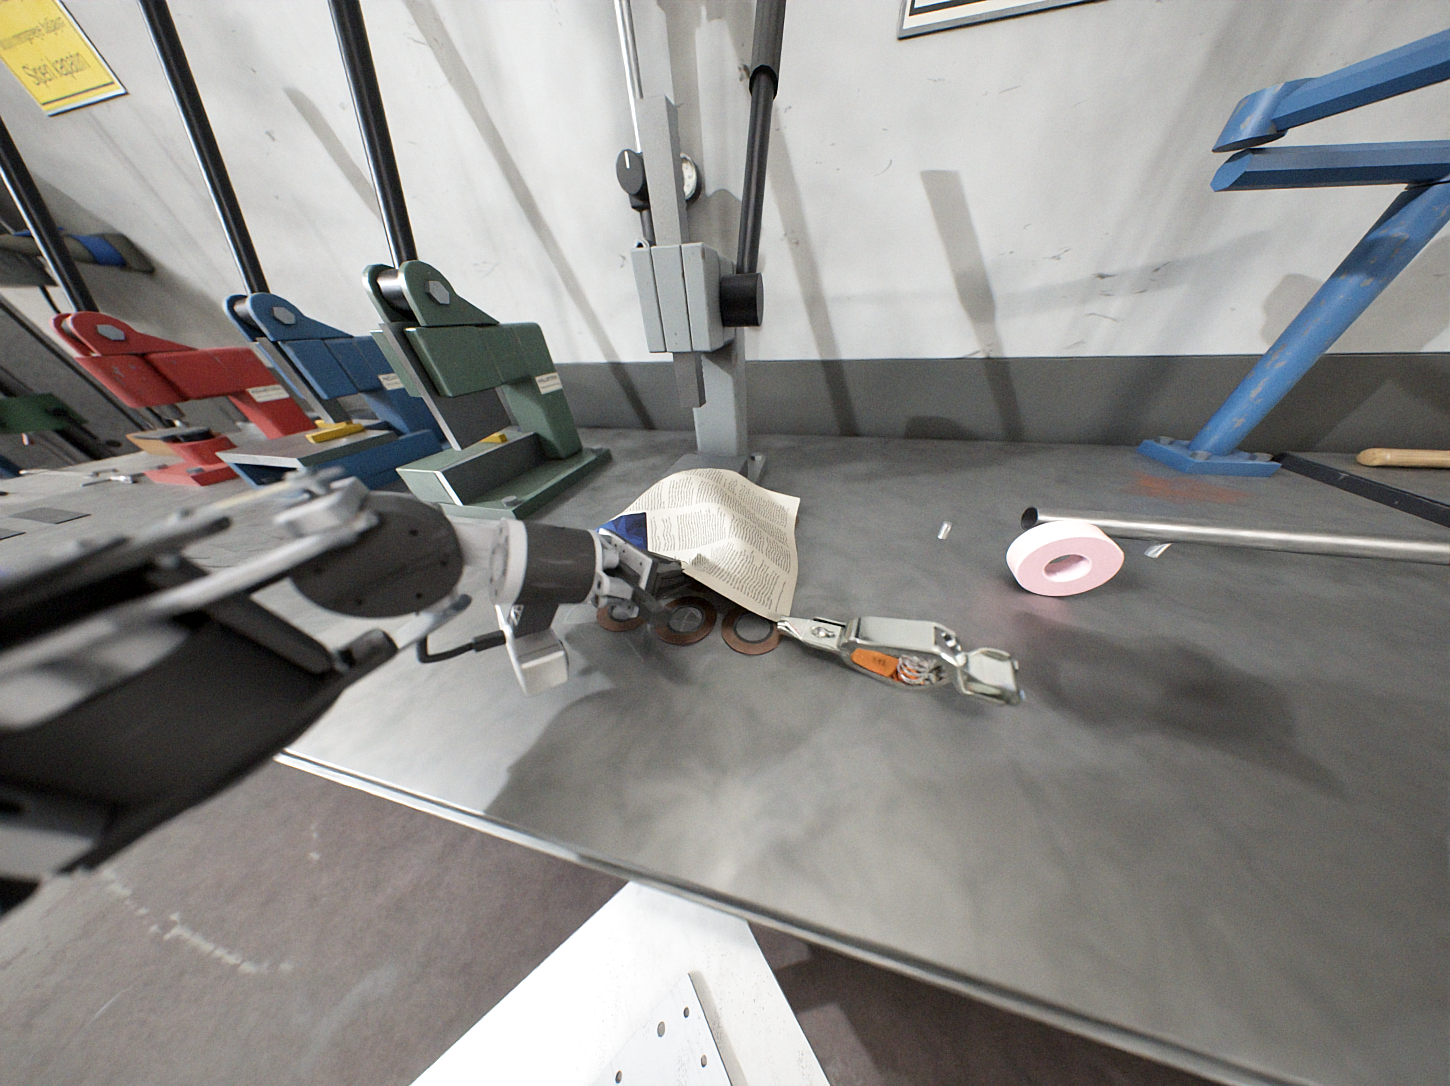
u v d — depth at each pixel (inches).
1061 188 16.92
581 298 24.97
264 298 17.55
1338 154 11.85
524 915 28.13
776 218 19.93
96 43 21.92
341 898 29.36
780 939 26.56
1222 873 5.88
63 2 21.01
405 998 24.87
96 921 28.73
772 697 8.85
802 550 14.18
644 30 16.74
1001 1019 23.25
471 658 10.22
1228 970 5.04
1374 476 17.81
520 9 17.19
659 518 13.50
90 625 3.68
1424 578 11.55
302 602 12.60
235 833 33.44
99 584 4.75
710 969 14.34
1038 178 16.88
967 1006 23.73
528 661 7.48
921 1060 22.10
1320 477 19.31
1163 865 5.99
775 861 6.21
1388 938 5.23
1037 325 20.31
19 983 26.10
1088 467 20.03
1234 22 13.42
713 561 11.36
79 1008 25.02
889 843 6.36
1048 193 17.11
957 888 5.84
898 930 5.47
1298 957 5.11
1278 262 16.85
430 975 25.71
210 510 4.65
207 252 29.30
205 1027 24.14
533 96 19.02
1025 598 11.45
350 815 34.34
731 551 11.32
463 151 21.20
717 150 18.74
